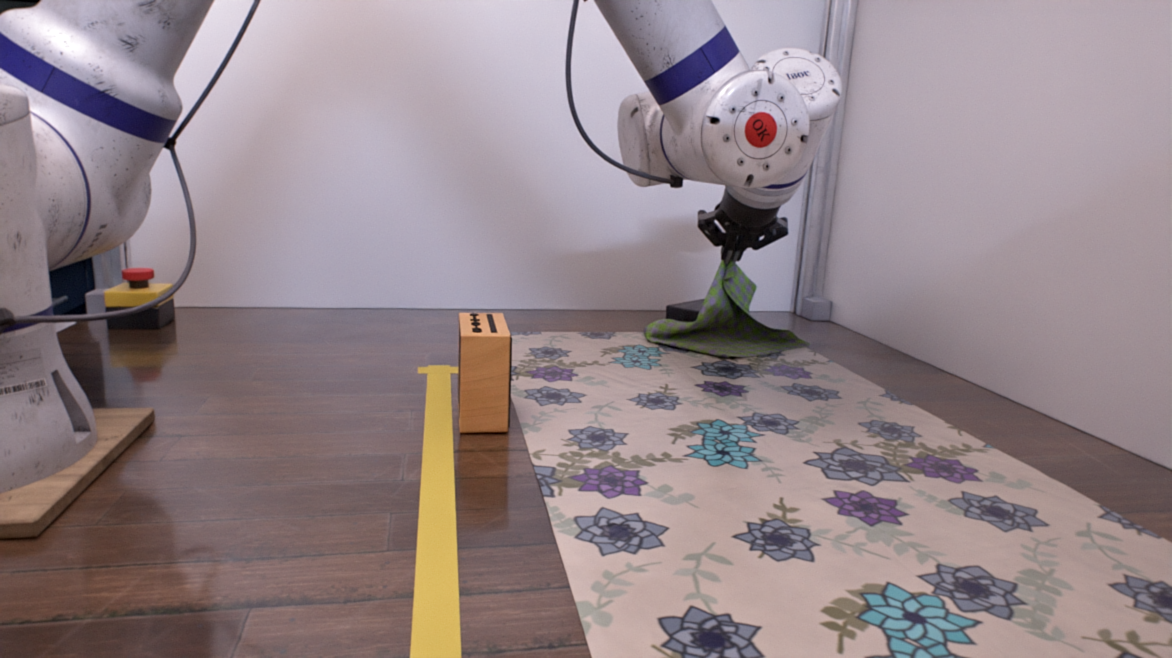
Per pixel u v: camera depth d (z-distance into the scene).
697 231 1.327
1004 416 0.852
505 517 0.563
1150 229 0.738
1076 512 0.615
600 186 1.277
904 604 0.473
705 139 0.640
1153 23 0.736
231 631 0.419
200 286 1.196
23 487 0.545
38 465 0.555
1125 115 0.765
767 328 1.138
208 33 1.117
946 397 0.913
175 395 0.792
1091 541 0.567
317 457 0.654
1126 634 0.453
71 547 0.495
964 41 0.997
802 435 0.759
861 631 0.444
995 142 0.942
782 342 1.144
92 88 0.652
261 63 1.139
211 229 1.180
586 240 1.294
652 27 0.636
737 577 0.495
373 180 1.207
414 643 0.415
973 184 0.979
